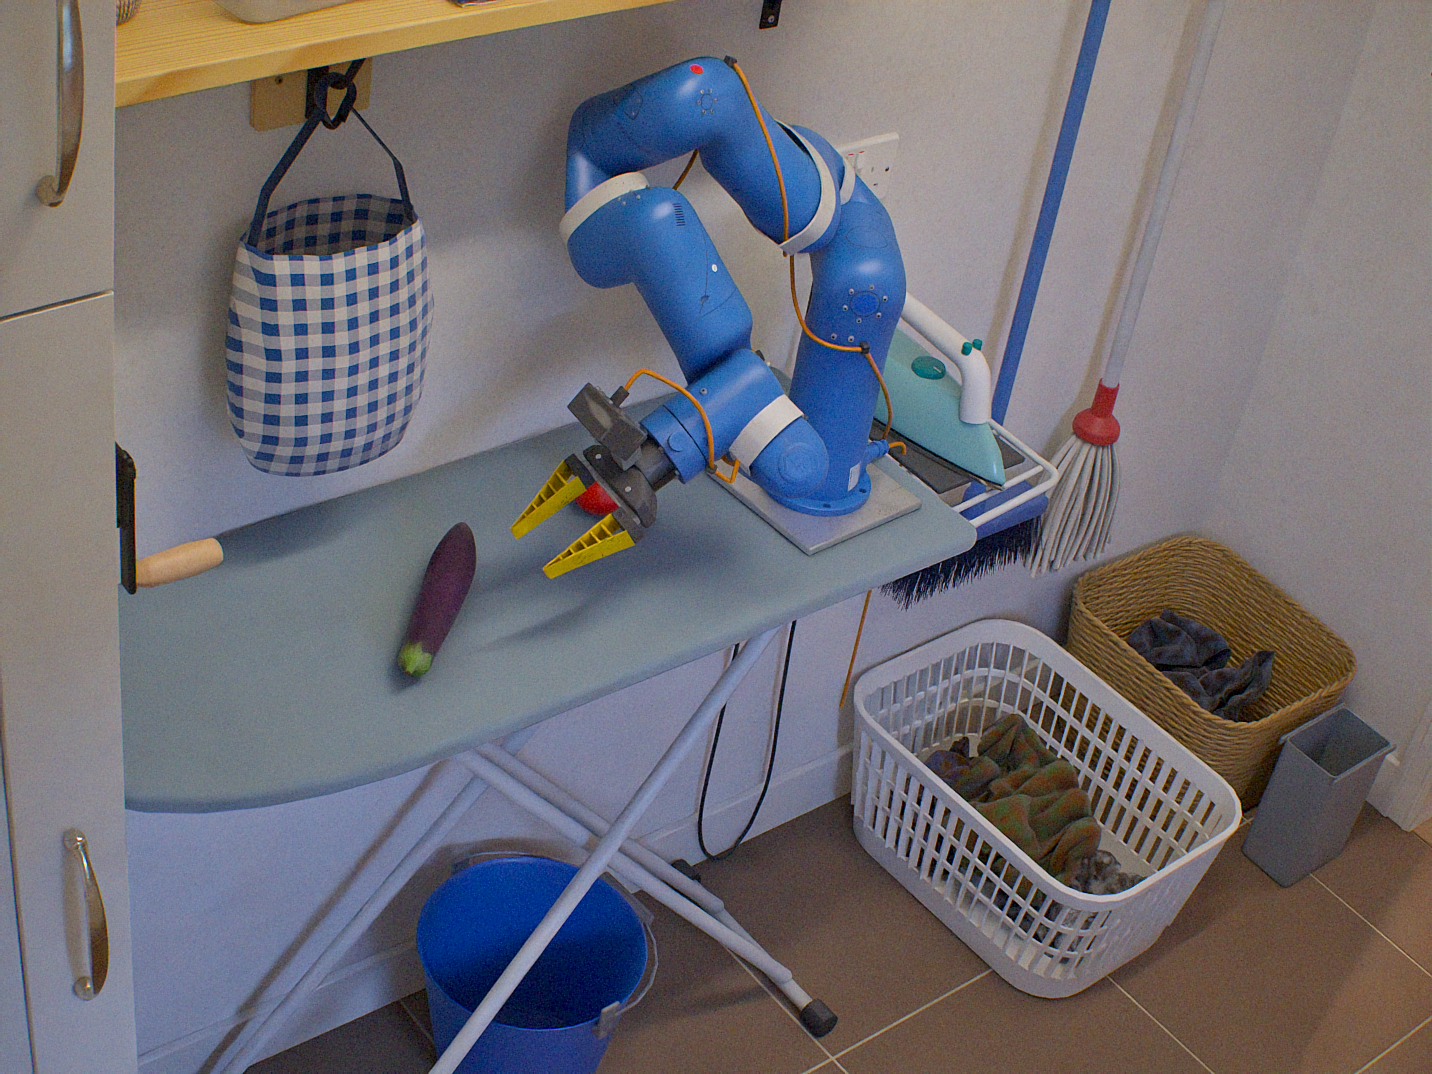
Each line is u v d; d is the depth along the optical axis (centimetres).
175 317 201.4
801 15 232.2
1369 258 320.9
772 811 321.2
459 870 272.8
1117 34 270.3
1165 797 316.3
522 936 282.1
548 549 226.3
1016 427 307.2
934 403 250.1
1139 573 351.8
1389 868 336.7
